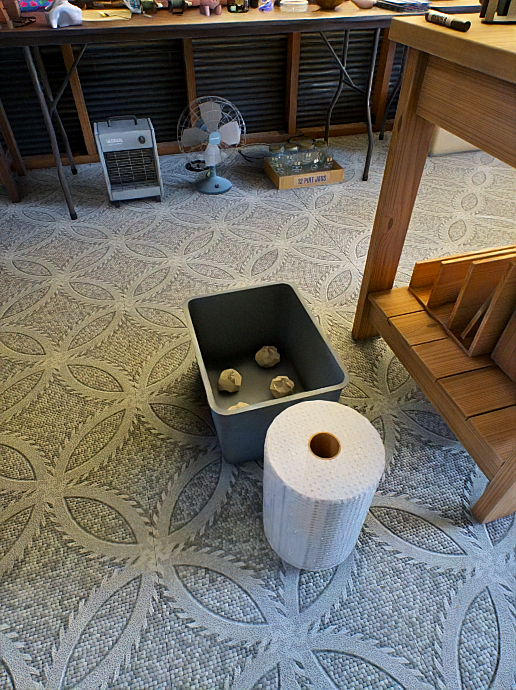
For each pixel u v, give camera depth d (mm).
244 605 882
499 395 1021
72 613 872
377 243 1195
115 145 1962
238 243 1896
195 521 1007
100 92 2409
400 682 792
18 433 1182
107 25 1572
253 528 995
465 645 832
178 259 1804
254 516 1015
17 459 1125
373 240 1209
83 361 1379
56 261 1794
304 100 2749
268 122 2770
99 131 1936
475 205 2155
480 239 1919
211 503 1038
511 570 930
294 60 2493
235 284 1677
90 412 1234
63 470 1102
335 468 760
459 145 2608
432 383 1115
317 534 801
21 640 839
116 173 2124
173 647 830
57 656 820
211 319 1279
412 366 1191
